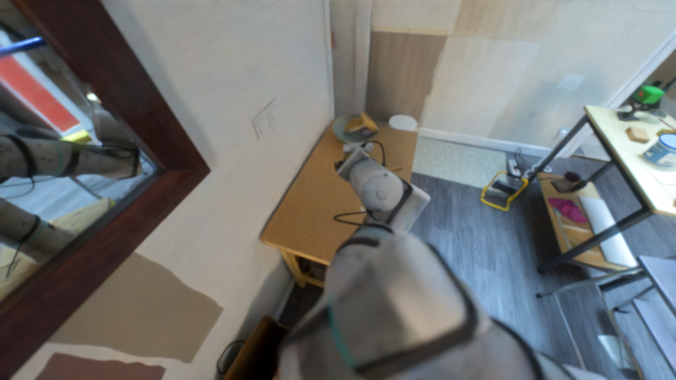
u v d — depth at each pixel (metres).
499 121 2.179
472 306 0.158
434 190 2.041
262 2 0.683
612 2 1.421
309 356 0.193
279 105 0.898
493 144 2.352
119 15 0.377
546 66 1.761
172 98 0.493
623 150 1.153
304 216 1.006
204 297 0.734
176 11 0.460
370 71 2.240
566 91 1.834
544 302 1.414
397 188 0.488
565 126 2.020
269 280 1.179
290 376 0.200
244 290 0.963
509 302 1.422
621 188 1.978
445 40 1.856
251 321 1.089
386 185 0.482
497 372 0.180
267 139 0.873
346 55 2.151
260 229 0.975
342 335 0.180
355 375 0.171
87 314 0.430
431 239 1.726
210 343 0.820
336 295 0.208
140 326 0.541
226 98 0.636
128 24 0.391
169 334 0.631
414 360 0.158
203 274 0.707
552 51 1.686
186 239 0.614
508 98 2.011
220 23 0.563
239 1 0.602
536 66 1.782
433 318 0.152
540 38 1.656
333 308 0.199
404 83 2.216
